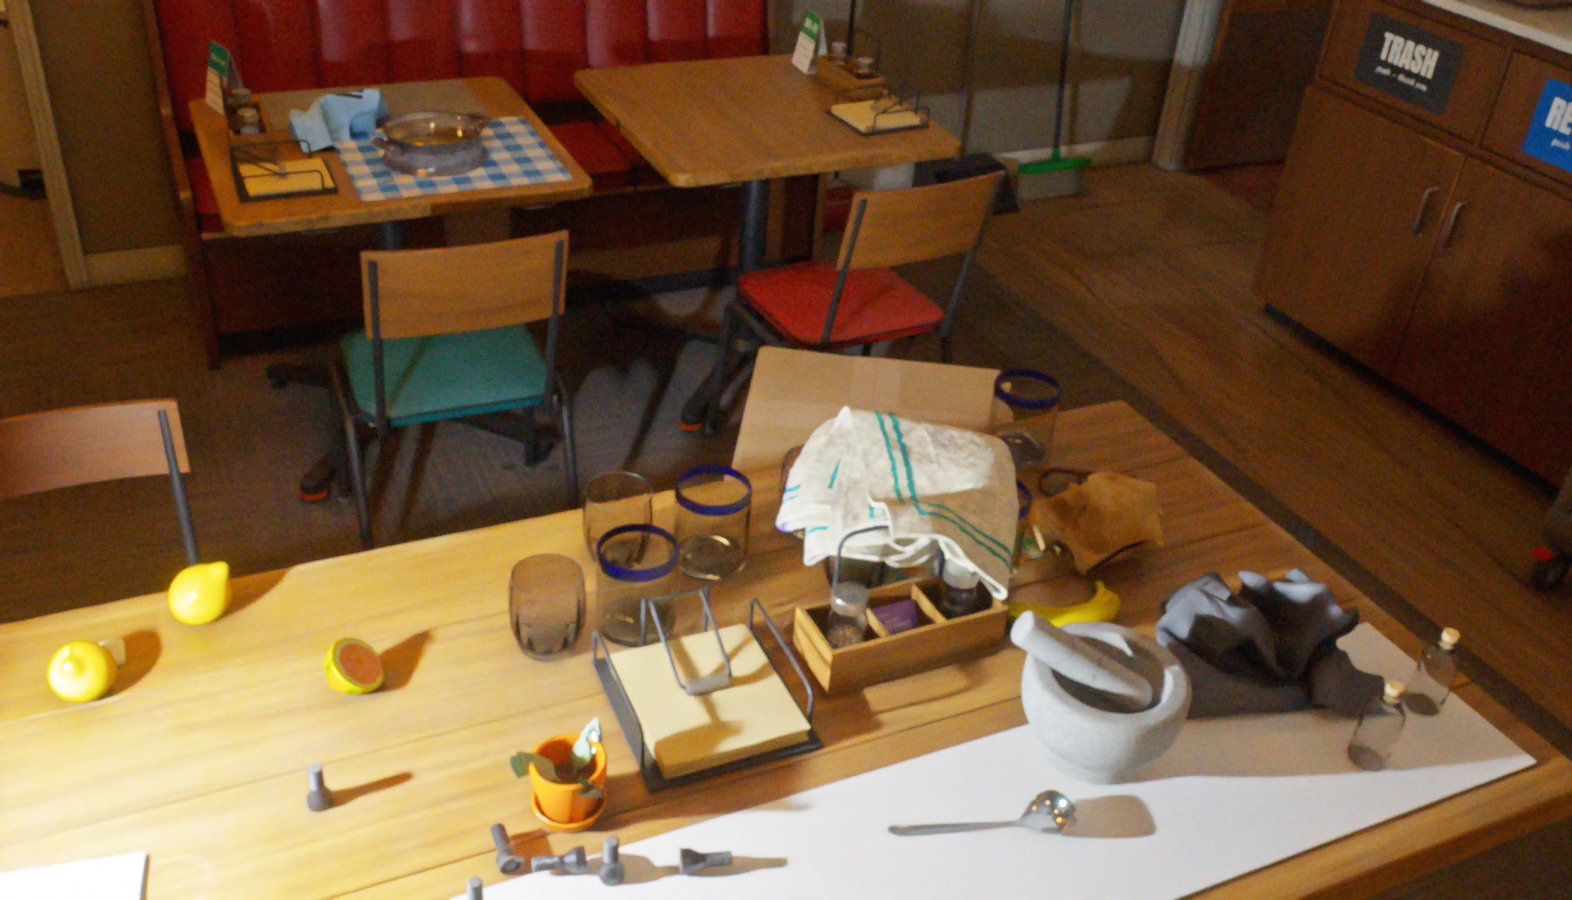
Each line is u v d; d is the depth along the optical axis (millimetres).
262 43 3731
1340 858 1311
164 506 3174
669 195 4021
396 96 3385
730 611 1559
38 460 1852
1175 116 5319
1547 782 1414
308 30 3780
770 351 2904
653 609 1442
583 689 1438
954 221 2934
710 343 3896
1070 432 1934
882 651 1448
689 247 4140
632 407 3672
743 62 3800
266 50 3741
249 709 1383
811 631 1453
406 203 2861
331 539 3111
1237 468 3610
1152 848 1302
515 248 2487
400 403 2744
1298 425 3819
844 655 1426
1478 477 3651
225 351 3753
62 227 3913
